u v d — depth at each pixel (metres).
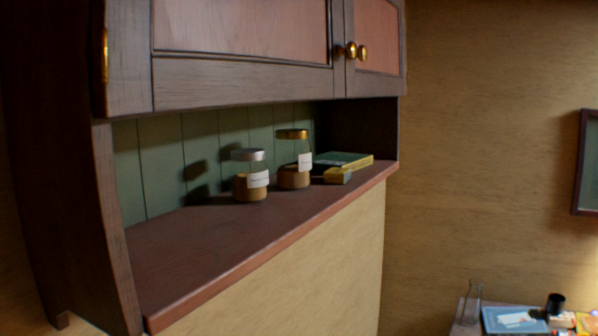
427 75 1.572
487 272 1.604
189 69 0.309
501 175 1.498
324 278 1.239
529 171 1.431
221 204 0.651
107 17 0.229
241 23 0.374
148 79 0.271
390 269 1.852
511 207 1.499
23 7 0.290
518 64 1.363
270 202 0.658
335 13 0.552
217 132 0.710
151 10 0.265
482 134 1.507
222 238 0.496
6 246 0.372
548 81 1.311
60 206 0.305
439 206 1.667
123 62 0.248
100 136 0.259
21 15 0.295
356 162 0.895
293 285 1.051
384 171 0.892
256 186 0.639
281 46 0.444
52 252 0.343
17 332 0.380
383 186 1.747
